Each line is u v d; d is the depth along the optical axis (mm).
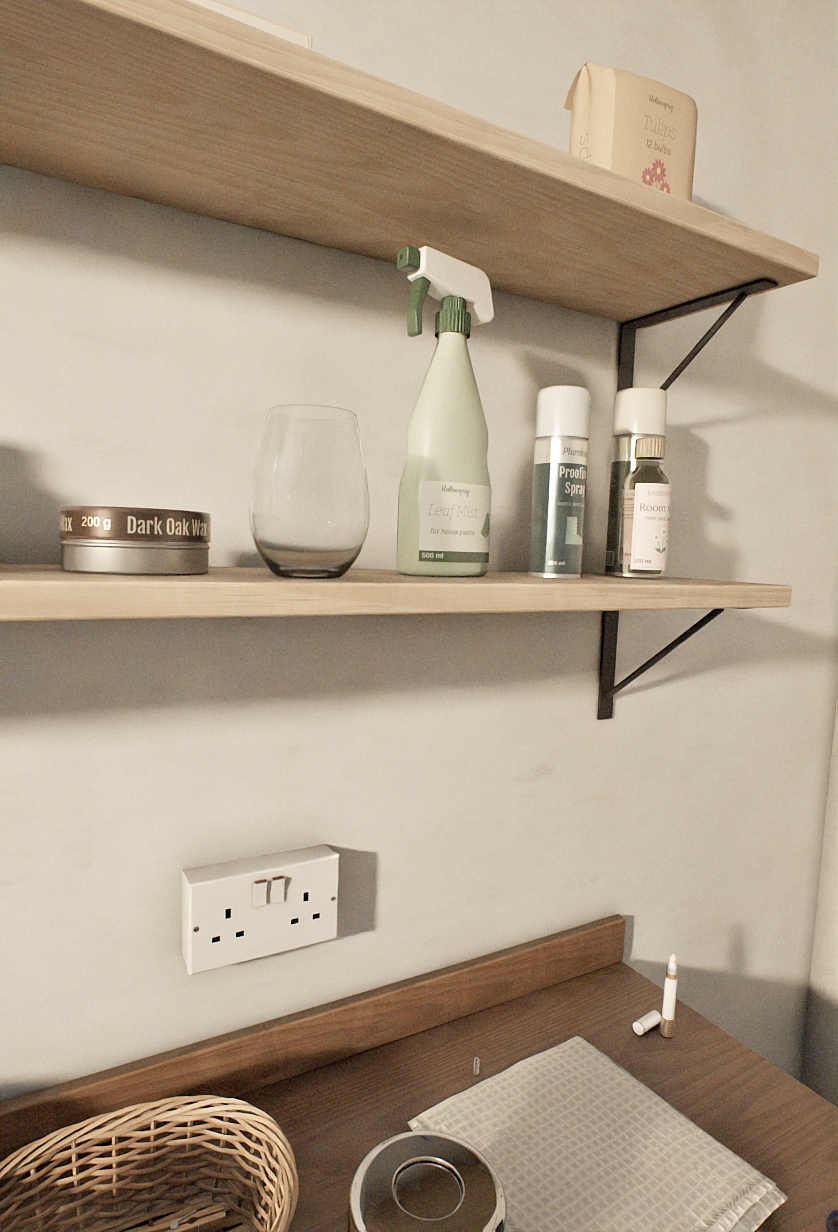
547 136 802
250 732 697
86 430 599
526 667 861
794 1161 658
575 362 854
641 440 748
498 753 853
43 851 614
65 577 427
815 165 1042
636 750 971
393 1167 463
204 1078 688
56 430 588
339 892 764
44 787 609
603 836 956
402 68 708
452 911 842
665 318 844
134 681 639
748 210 980
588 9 813
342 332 704
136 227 603
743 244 652
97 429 604
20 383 572
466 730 826
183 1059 675
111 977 653
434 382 620
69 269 581
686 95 700
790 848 1180
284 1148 555
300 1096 712
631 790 974
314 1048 746
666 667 985
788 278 718
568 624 888
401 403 744
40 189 565
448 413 616
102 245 591
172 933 677
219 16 411
